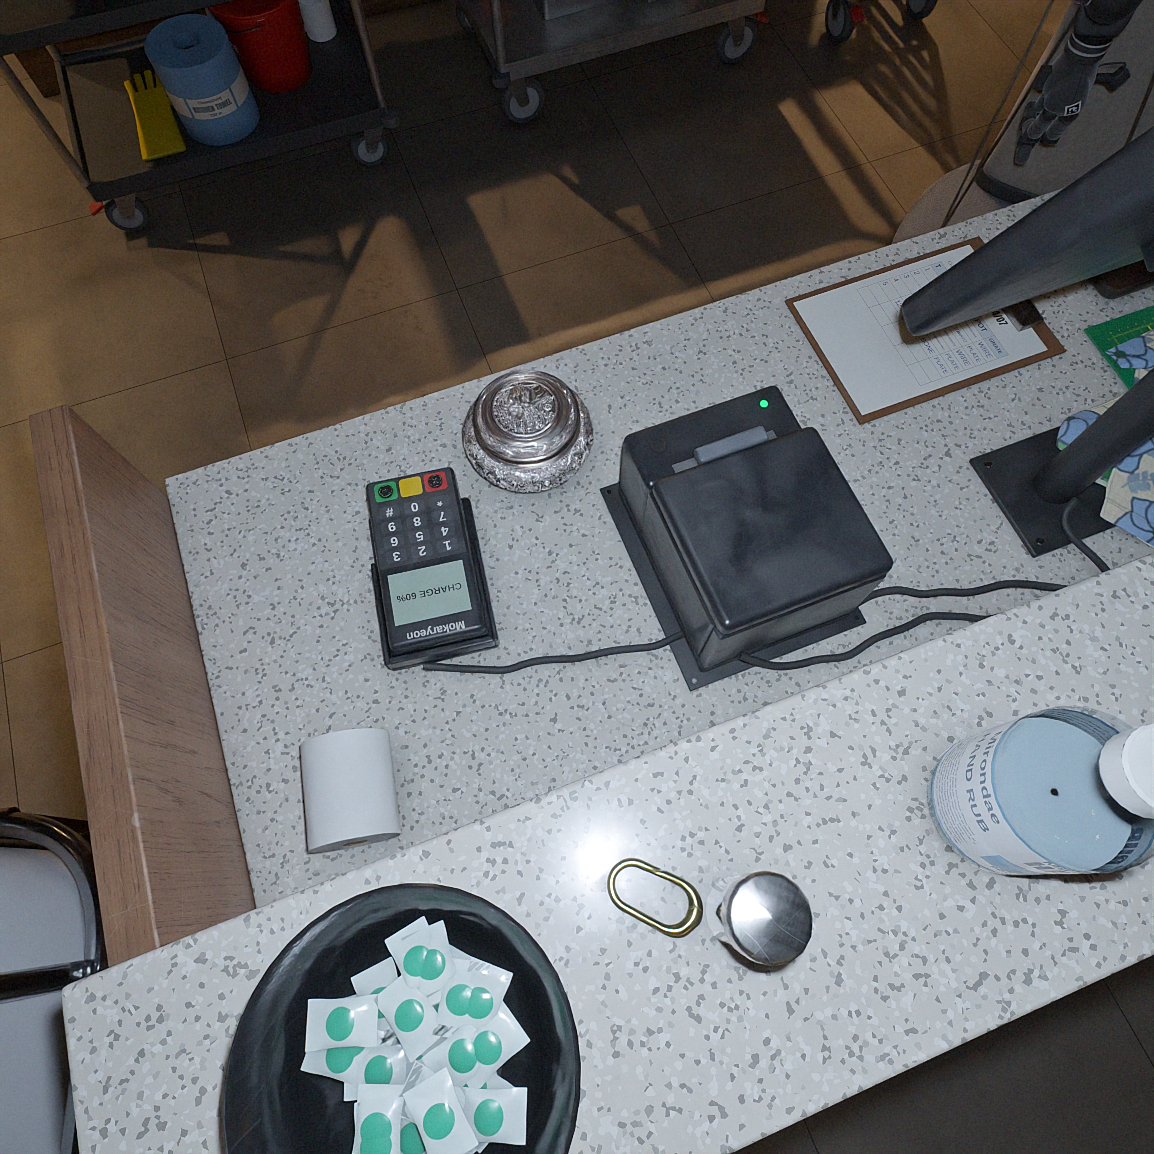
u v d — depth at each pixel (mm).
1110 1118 1319
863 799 451
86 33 1615
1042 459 732
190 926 496
